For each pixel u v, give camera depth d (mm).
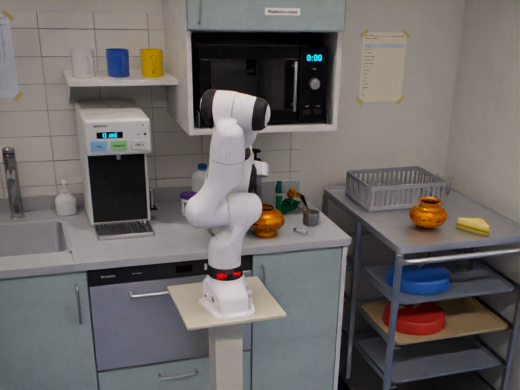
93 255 2614
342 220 3554
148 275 2680
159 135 3063
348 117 3334
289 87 2760
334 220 3539
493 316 3191
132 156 2796
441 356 3230
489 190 3297
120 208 2866
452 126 3517
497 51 3119
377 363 3149
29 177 2952
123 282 2657
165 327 2796
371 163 3477
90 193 2803
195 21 2510
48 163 2954
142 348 2800
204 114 2289
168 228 2893
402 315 3045
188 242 2769
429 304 3151
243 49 2640
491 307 3233
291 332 3014
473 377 3428
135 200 2874
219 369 2655
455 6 3287
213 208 2367
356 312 3821
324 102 2835
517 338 3235
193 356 2895
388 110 3390
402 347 3287
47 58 2789
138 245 2719
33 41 2747
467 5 3282
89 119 2583
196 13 2500
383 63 3281
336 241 2873
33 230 2890
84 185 2911
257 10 2567
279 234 2891
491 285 3055
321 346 3099
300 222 3028
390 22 3212
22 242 2893
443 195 3185
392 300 2814
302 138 3299
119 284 2656
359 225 3041
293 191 3099
